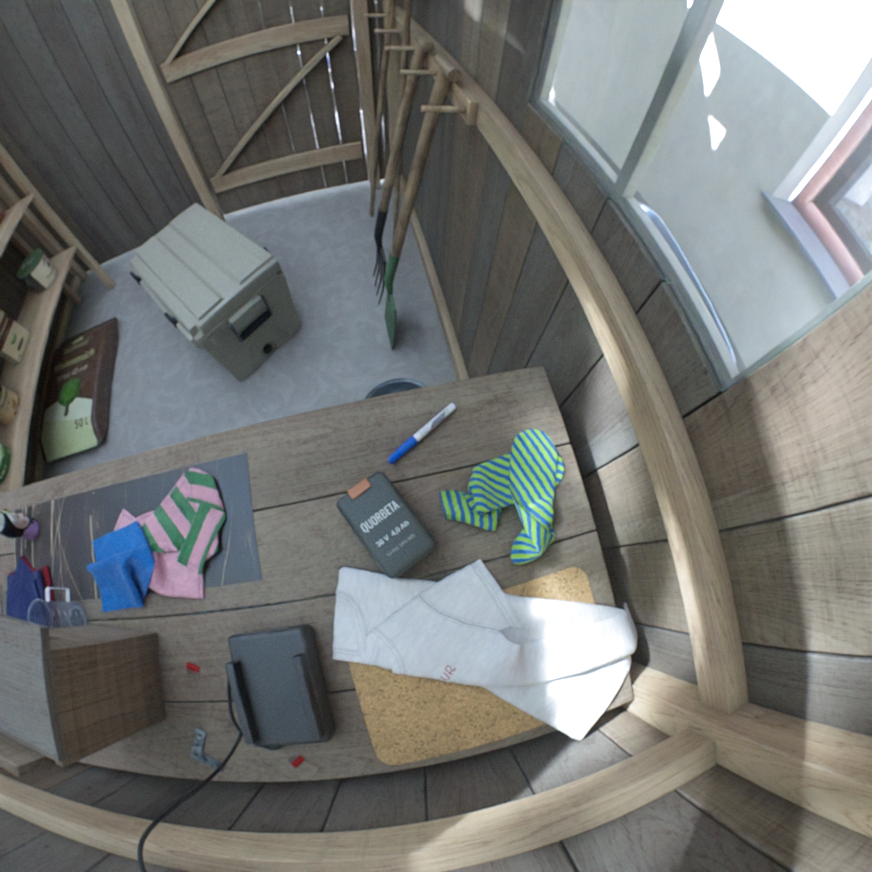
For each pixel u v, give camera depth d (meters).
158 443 1.495
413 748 0.457
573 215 0.502
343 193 1.975
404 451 0.582
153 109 1.112
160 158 1.377
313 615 0.517
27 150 0.904
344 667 0.495
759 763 0.215
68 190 1.250
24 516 0.498
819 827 0.110
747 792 0.208
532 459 0.589
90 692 0.314
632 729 0.443
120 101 0.987
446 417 0.612
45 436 1.362
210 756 0.434
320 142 1.637
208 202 1.712
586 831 0.263
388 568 0.479
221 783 0.464
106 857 0.201
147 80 0.934
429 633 0.500
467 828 0.290
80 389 1.437
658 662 0.507
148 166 1.386
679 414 0.406
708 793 0.239
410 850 0.264
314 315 1.696
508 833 0.267
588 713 0.470
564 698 0.476
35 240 1.332
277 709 0.428
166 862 0.223
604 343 0.486
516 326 0.888
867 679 0.152
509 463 0.589
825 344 0.198
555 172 0.520
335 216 1.909
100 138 1.101
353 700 0.480
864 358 0.164
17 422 1.071
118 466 0.573
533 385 0.633
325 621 0.515
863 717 0.144
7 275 1.154
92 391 1.438
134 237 1.757
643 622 0.550
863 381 0.169
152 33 0.764
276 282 1.318
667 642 0.481
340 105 1.455
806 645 0.231
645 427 0.436
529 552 0.528
